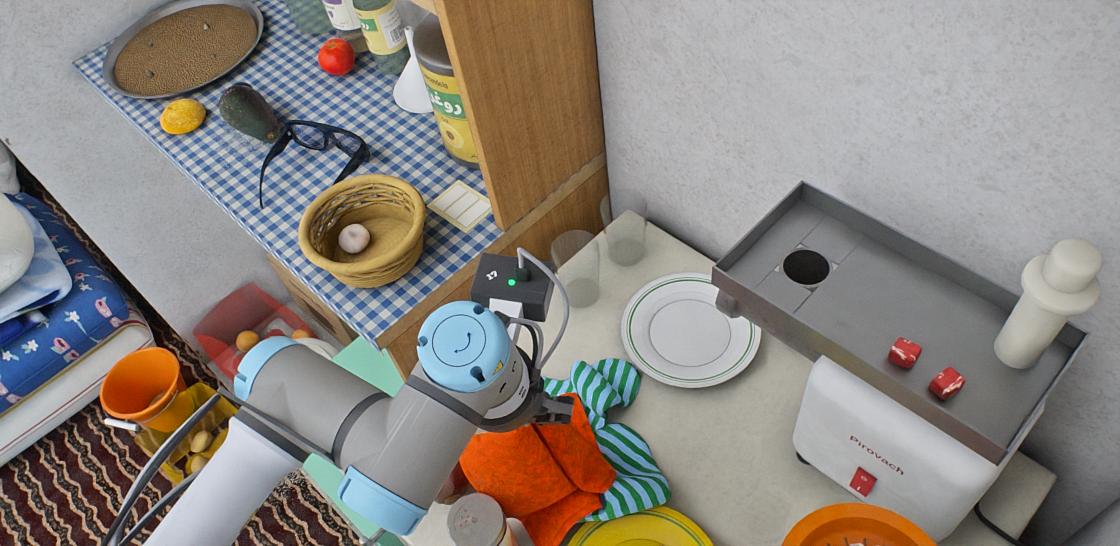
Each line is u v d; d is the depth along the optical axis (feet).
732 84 3.084
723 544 3.062
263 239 3.932
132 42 5.059
